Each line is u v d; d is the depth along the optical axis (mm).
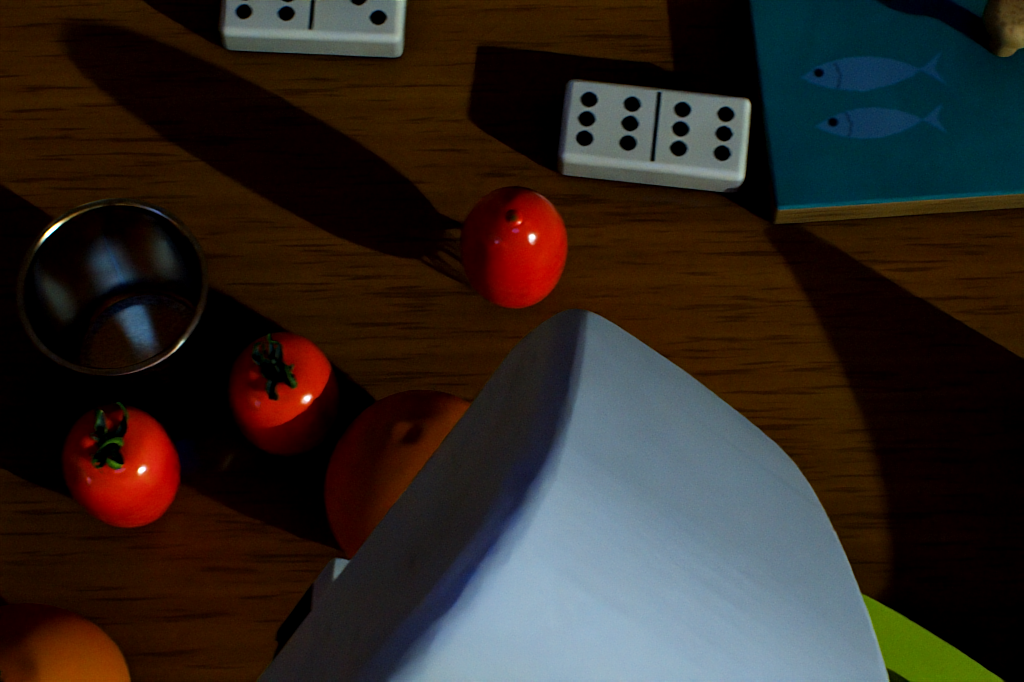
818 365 549
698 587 191
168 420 543
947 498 536
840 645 200
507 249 505
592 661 182
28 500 535
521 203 506
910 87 567
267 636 522
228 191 567
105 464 493
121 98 577
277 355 502
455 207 565
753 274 558
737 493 212
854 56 570
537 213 506
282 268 558
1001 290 557
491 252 508
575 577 183
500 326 553
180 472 519
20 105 576
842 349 551
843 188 556
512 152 571
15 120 574
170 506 534
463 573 180
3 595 526
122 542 531
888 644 487
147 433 497
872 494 536
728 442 225
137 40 583
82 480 494
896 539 532
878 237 563
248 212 564
